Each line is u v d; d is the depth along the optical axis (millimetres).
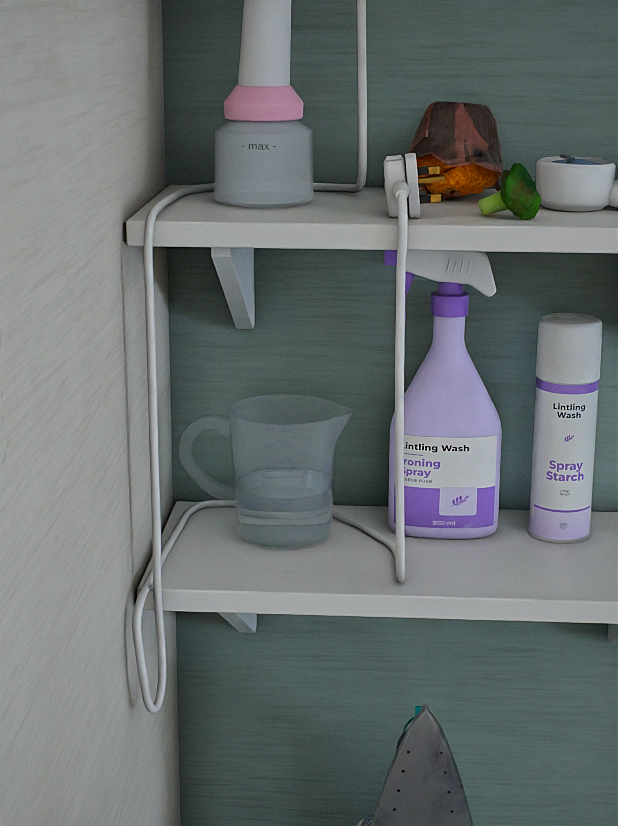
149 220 1124
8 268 804
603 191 1177
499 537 1331
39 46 863
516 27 1284
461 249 1120
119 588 1154
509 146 1313
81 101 979
